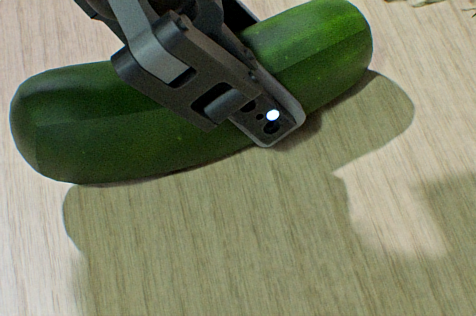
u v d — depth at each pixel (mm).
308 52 466
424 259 443
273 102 442
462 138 479
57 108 439
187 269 452
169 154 456
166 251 458
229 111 412
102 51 535
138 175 463
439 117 488
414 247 447
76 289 451
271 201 469
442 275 437
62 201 480
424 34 520
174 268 453
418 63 509
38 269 459
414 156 476
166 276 451
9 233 472
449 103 492
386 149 480
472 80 499
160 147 452
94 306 445
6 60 538
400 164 474
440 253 444
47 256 463
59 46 540
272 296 440
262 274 446
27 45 543
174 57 374
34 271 459
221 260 453
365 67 483
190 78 387
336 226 457
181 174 483
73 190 483
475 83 498
